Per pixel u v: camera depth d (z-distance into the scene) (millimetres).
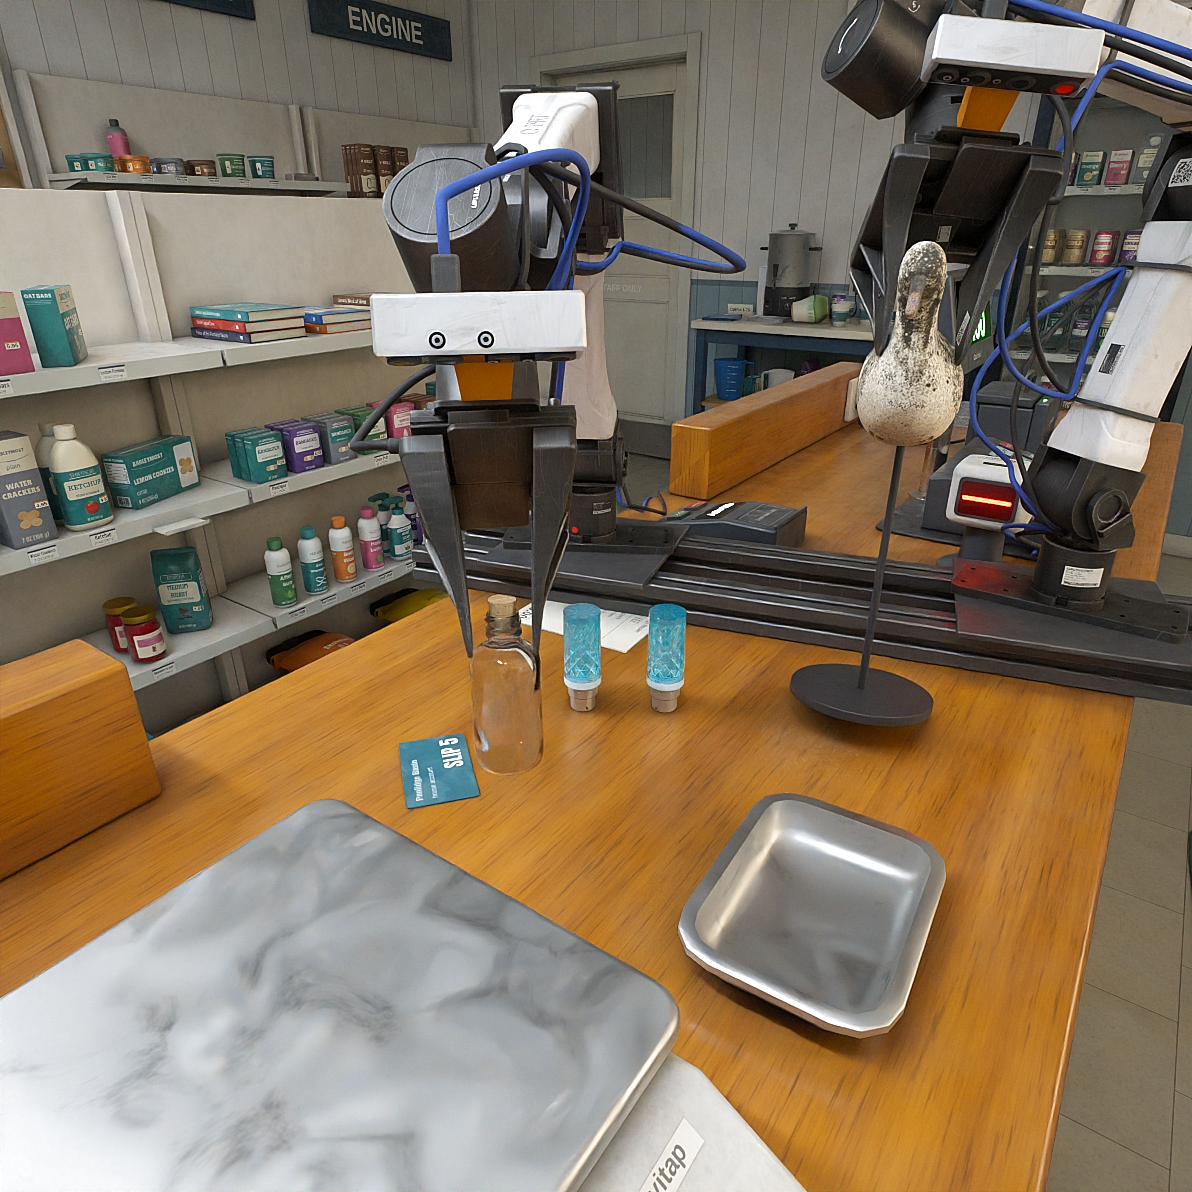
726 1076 402
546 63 4381
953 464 1132
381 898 382
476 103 4736
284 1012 327
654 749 653
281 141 3827
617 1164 294
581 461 862
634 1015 325
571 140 571
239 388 2008
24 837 527
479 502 440
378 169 3916
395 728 683
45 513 1479
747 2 3711
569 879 524
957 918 493
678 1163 299
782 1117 383
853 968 455
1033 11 492
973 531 934
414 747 654
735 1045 417
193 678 2097
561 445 377
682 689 738
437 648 812
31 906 505
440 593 2456
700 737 668
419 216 373
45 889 518
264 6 3637
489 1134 282
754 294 4165
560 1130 283
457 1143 280
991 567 851
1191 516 3404
